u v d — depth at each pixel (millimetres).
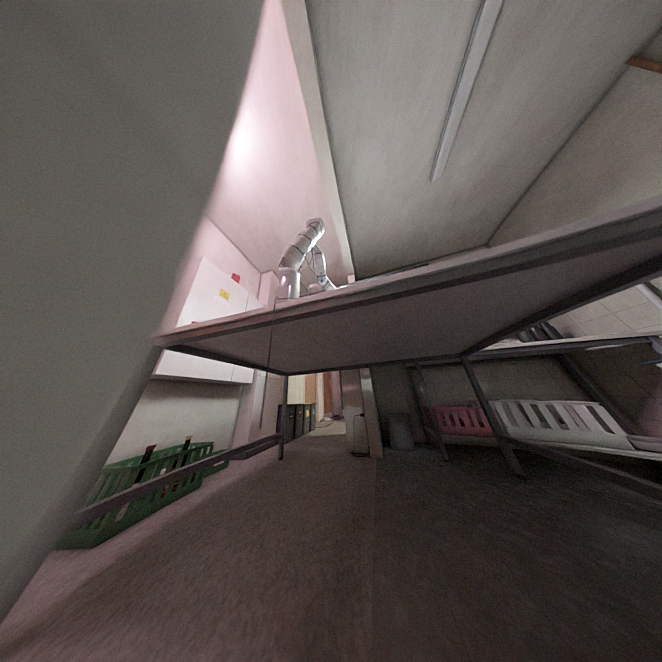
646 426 1347
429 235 2071
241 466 1327
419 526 625
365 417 1441
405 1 989
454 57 1114
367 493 828
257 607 441
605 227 364
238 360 1111
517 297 578
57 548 782
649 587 534
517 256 390
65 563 704
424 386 1399
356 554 532
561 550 585
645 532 713
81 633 486
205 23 104
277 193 1589
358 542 569
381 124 1268
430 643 378
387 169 1478
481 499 781
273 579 489
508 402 1252
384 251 2244
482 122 1327
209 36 104
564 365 1557
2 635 541
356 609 419
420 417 1701
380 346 1018
